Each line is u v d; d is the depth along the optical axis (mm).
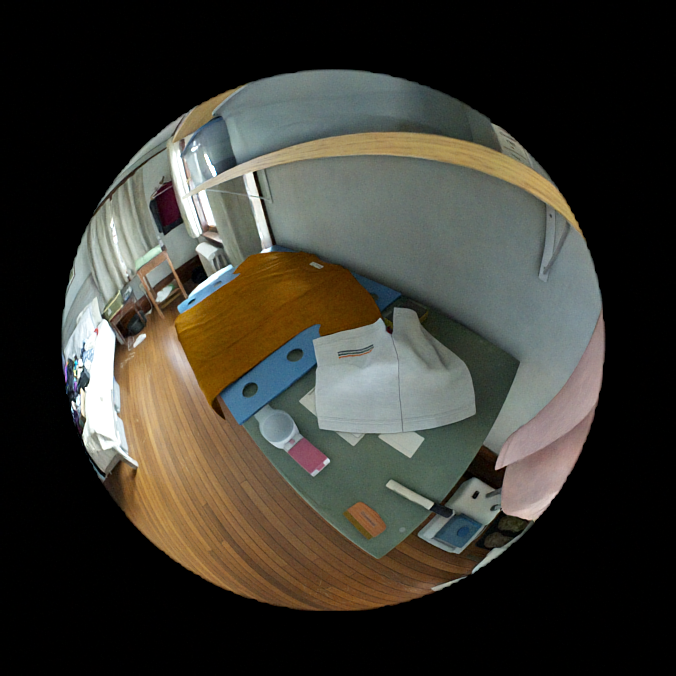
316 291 717
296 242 988
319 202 718
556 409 149
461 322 593
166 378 1693
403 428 410
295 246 1015
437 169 363
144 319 2406
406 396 454
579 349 269
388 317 584
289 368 543
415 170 406
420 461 362
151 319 2470
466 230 420
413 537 748
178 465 1137
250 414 472
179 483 1040
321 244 868
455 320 608
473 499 667
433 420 407
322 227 797
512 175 61
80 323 1323
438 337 547
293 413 472
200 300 836
